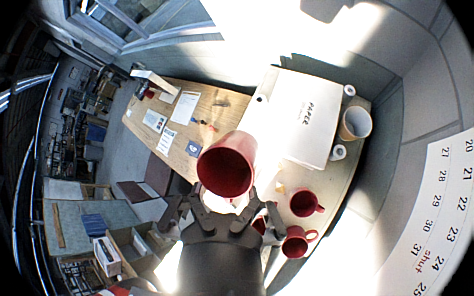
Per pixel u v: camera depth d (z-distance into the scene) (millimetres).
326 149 346
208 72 971
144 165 2198
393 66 205
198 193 178
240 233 124
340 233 319
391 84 261
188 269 70
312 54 396
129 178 2328
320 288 208
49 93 2364
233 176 254
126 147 2544
